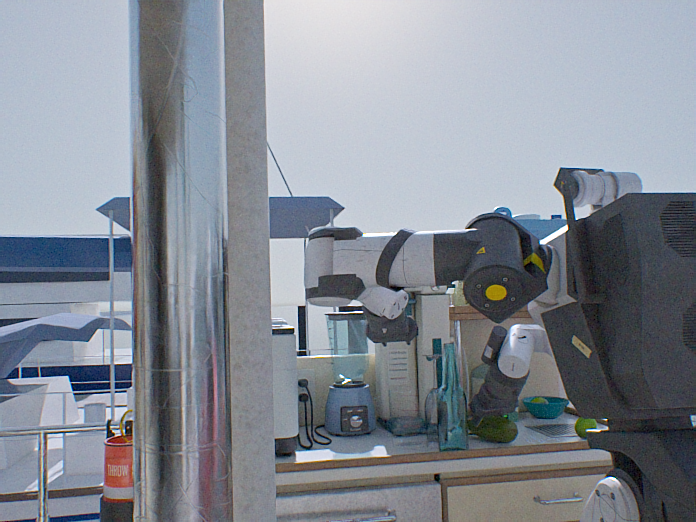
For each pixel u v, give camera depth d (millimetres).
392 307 1238
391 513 1263
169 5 152
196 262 150
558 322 960
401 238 969
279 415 1404
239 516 458
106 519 1563
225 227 161
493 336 1360
